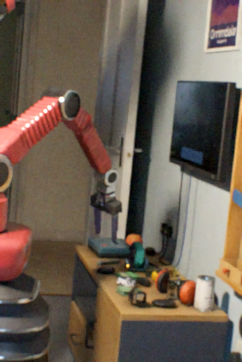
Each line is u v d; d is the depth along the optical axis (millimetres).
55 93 2392
